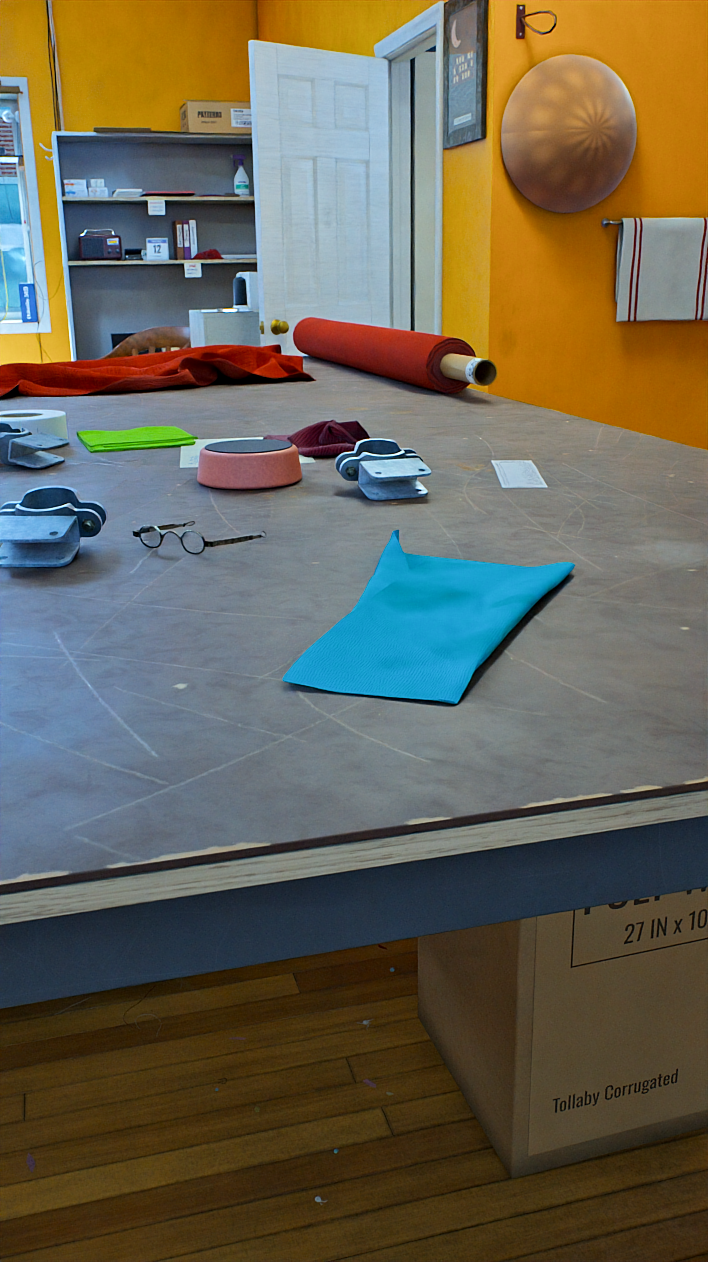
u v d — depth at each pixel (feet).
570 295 13.188
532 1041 4.681
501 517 4.409
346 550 3.932
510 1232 4.611
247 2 23.472
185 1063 5.628
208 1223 4.680
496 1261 4.477
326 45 18.626
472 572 3.588
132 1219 4.706
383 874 2.058
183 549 3.986
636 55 12.577
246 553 3.914
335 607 3.271
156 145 23.269
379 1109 5.297
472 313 13.492
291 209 15.256
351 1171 4.937
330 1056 5.660
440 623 3.067
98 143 22.970
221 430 6.955
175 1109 5.320
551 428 6.800
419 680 2.655
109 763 2.255
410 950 6.529
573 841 2.150
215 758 2.270
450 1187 4.841
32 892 1.831
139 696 2.609
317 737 2.363
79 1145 5.110
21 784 2.169
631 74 12.624
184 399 8.684
